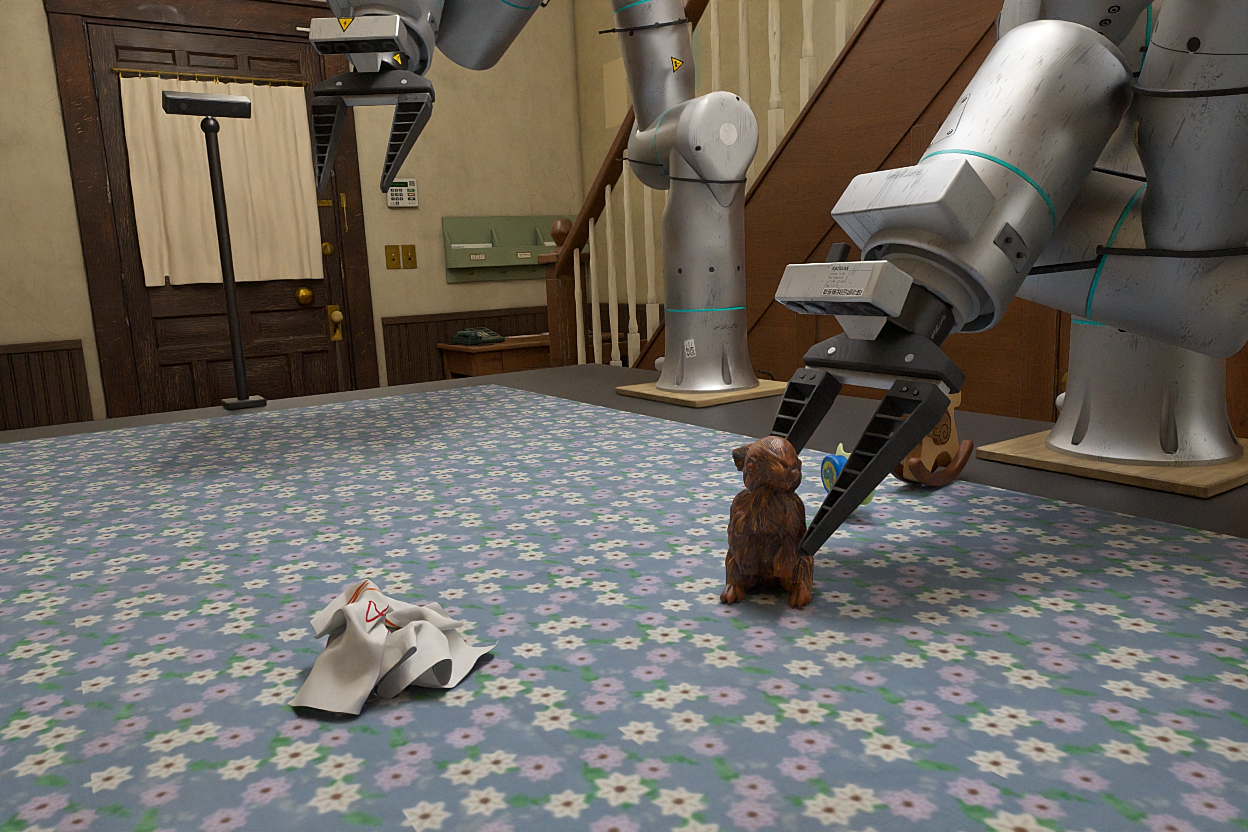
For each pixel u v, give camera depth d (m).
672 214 1.280
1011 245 0.534
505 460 0.944
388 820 0.330
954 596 0.518
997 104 0.554
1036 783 0.334
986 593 0.520
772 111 2.242
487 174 4.547
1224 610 0.481
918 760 0.353
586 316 3.360
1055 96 0.546
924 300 0.542
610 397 1.367
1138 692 0.398
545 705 0.411
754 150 1.263
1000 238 0.529
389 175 0.856
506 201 4.623
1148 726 0.370
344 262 4.190
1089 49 0.553
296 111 3.989
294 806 0.342
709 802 0.332
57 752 0.390
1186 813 0.313
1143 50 0.718
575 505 0.754
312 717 0.410
